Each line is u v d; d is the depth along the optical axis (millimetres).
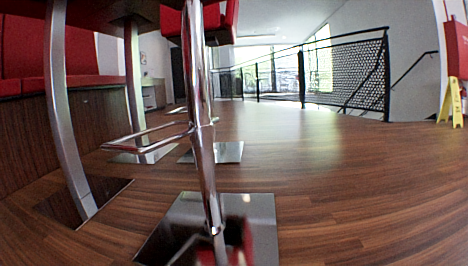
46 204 546
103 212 588
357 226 448
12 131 616
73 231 447
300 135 1492
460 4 983
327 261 357
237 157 1101
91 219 533
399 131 1304
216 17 838
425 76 1705
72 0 559
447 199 381
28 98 742
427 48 1544
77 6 637
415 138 1071
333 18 4549
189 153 1224
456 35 1028
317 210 569
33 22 879
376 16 2578
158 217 591
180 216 583
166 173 959
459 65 1113
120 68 2063
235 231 504
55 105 541
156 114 3858
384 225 413
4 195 496
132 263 376
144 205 661
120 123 1837
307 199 642
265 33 7103
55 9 450
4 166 534
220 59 7787
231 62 7876
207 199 483
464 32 965
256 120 2279
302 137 1432
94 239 436
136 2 831
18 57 791
